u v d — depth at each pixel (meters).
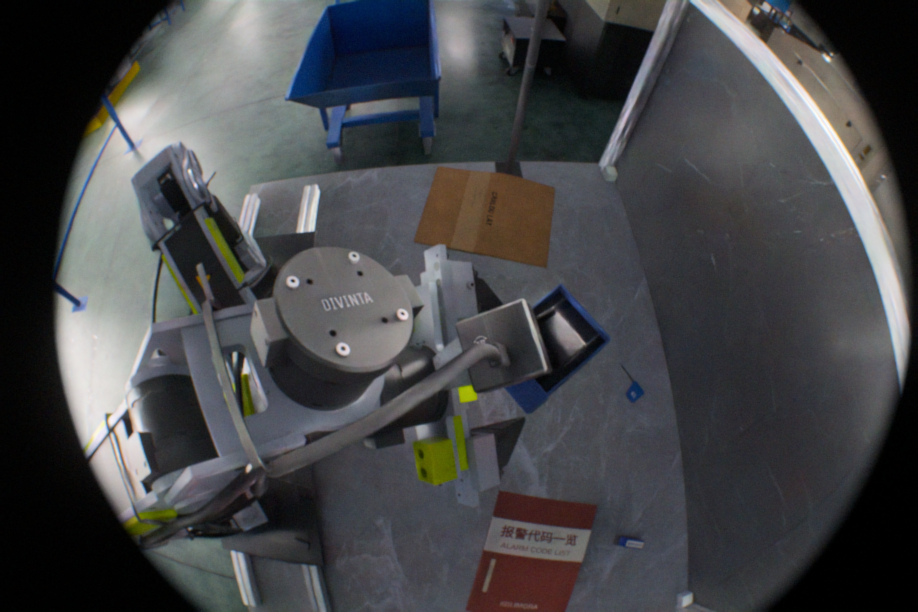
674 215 0.695
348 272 0.165
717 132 0.518
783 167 0.387
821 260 0.341
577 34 1.975
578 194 0.910
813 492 0.309
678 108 0.613
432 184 0.883
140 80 2.273
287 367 0.148
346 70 1.614
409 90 1.320
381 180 0.883
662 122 0.679
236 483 0.124
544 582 0.557
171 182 0.335
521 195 0.886
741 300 0.517
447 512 0.615
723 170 0.525
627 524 0.619
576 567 0.572
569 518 0.614
